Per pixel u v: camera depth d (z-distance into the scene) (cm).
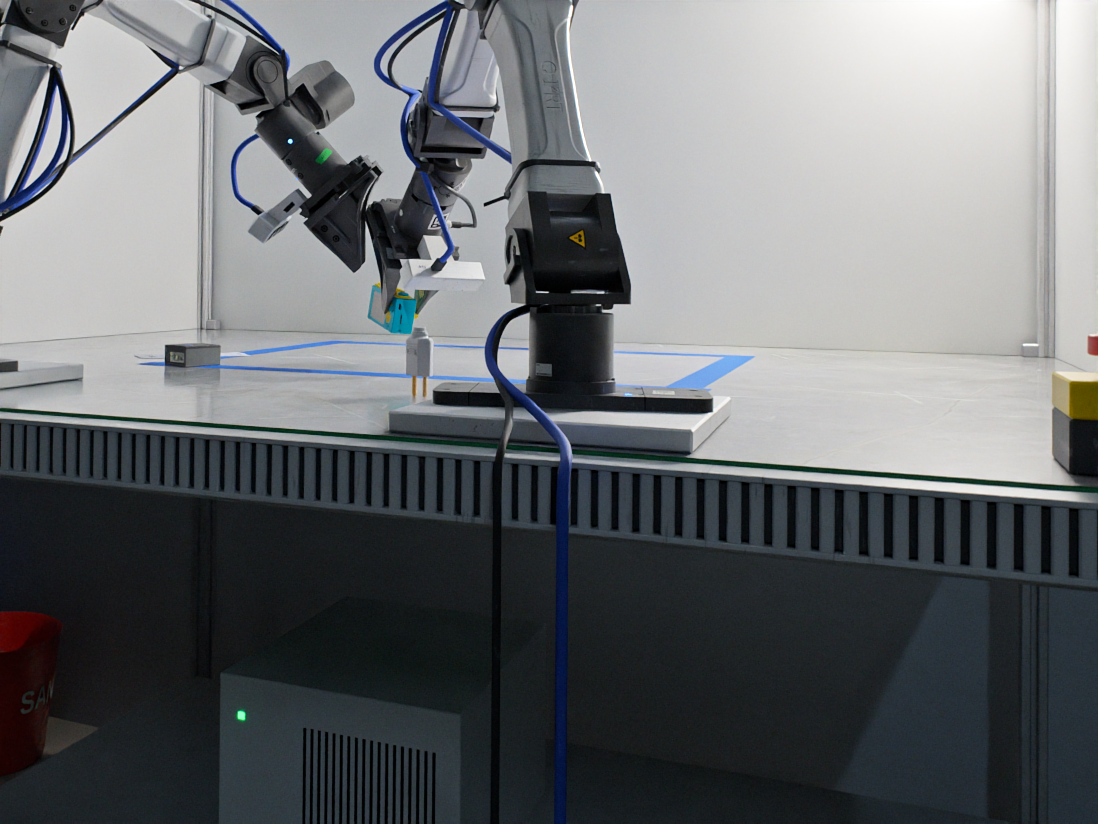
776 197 171.7
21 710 215.1
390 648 150.2
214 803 157.2
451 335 192.4
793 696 179.2
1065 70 147.5
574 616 194.6
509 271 82.3
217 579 225.8
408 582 208.0
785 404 95.8
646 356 150.5
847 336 167.4
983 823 153.5
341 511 77.8
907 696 172.2
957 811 169.1
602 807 157.1
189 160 208.1
